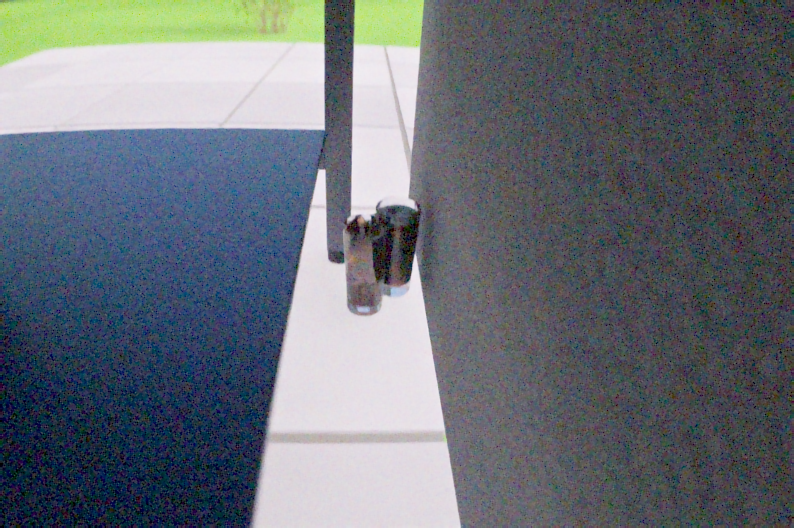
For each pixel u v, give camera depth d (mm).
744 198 124
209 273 425
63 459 253
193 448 274
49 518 221
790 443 103
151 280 409
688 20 144
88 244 450
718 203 135
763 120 115
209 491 251
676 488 148
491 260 391
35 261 418
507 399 340
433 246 701
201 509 242
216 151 678
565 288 247
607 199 204
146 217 503
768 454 110
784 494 103
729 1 123
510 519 321
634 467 175
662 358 162
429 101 763
